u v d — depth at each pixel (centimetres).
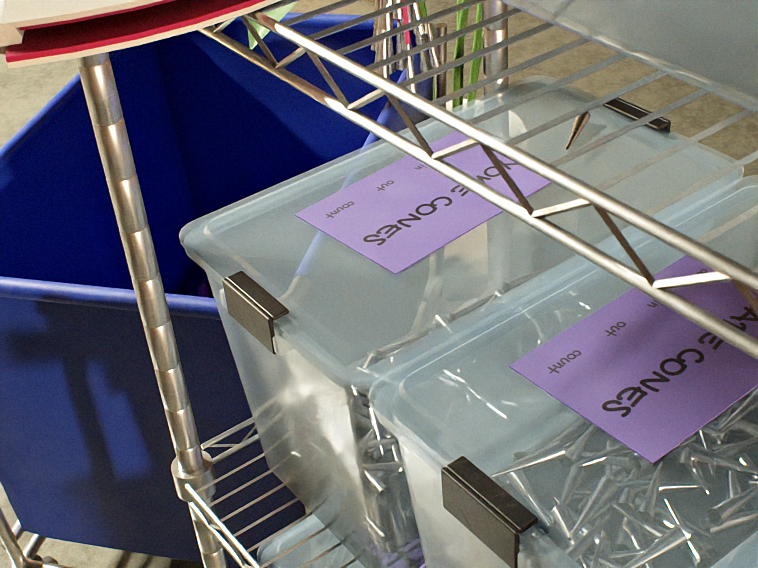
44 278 190.4
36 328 152.1
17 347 155.2
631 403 74.0
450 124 47.0
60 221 194.2
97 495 173.8
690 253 38.4
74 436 165.7
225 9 56.4
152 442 162.6
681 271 85.2
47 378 158.2
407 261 88.9
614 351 78.3
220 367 147.5
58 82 372.0
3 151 176.6
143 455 164.8
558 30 376.4
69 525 181.5
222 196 239.8
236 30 217.6
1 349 156.6
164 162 229.4
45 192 189.4
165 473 166.7
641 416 72.9
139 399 156.6
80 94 198.1
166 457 164.1
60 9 54.6
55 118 190.9
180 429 107.6
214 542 117.4
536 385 76.2
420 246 90.4
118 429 161.8
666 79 342.2
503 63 112.1
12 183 180.2
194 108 229.5
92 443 165.6
